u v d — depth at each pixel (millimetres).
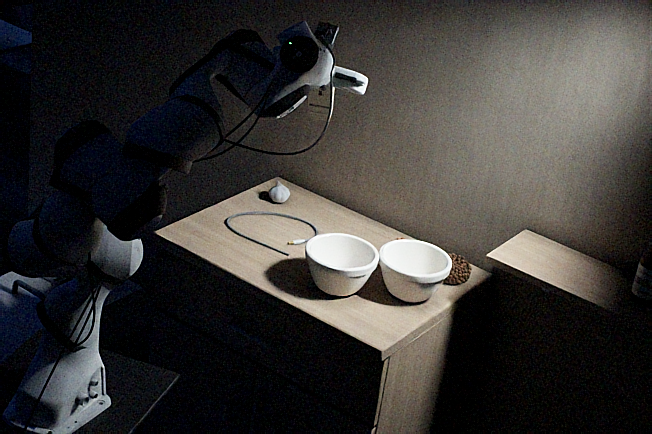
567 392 2763
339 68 2383
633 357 2633
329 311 2549
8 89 5521
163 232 2760
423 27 2705
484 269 2800
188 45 3152
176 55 3189
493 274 2789
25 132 5141
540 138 2610
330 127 2949
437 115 2752
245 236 2782
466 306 2722
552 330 2738
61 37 3440
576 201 2603
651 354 2604
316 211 2950
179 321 2826
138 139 1983
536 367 2794
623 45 2434
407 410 2666
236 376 2758
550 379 2781
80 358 2360
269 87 2201
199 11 3094
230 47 2218
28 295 3298
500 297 2797
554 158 2604
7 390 2436
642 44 2409
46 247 2122
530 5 2531
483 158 2712
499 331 2827
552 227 2658
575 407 2762
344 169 2962
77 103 3482
